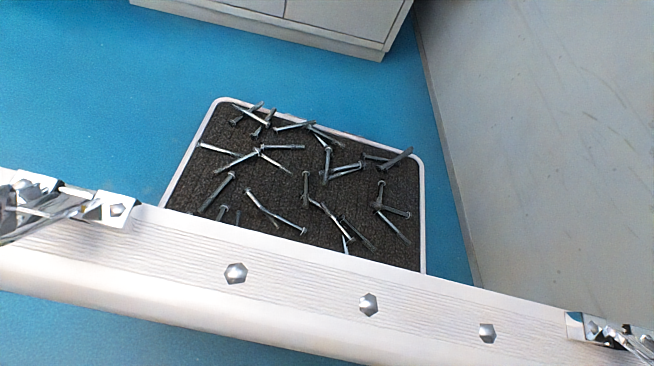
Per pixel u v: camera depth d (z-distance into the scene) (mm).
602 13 405
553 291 420
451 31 758
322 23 728
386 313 122
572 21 446
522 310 136
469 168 624
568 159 424
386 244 502
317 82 730
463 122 663
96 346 384
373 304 121
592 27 416
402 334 120
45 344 372
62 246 105
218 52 695
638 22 363
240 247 118
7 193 78
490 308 133
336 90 733
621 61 375
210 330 112
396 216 534
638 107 352
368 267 127
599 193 380
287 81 706
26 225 83
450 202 650
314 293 118
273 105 658
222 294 111
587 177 396
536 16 510
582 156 406
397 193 560
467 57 680
